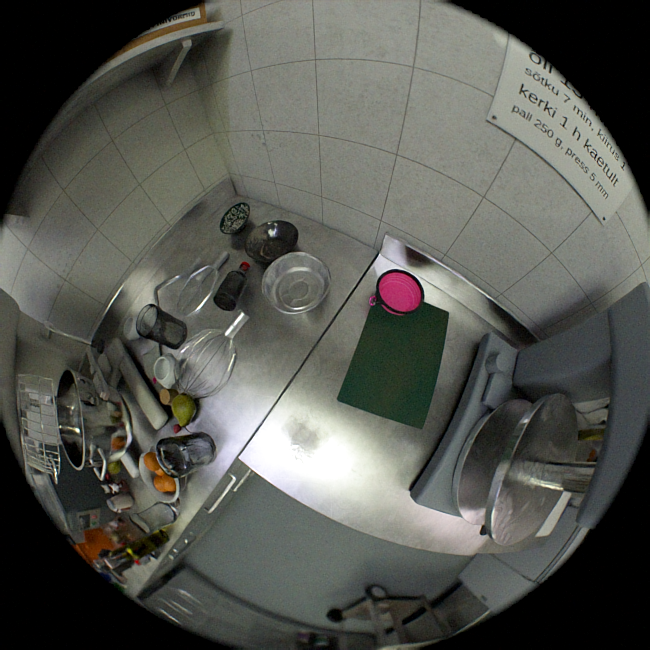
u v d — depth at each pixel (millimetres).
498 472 188
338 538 878
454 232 388
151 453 302
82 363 264
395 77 162
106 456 195
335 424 417
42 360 131
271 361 472
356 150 354
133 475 293
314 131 351
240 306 527
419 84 156
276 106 312
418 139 259
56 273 210
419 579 594
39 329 133
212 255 600
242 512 950
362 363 462
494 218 290
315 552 823
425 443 389
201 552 717
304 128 353
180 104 275
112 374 394
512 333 446
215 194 642
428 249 482
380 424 413
